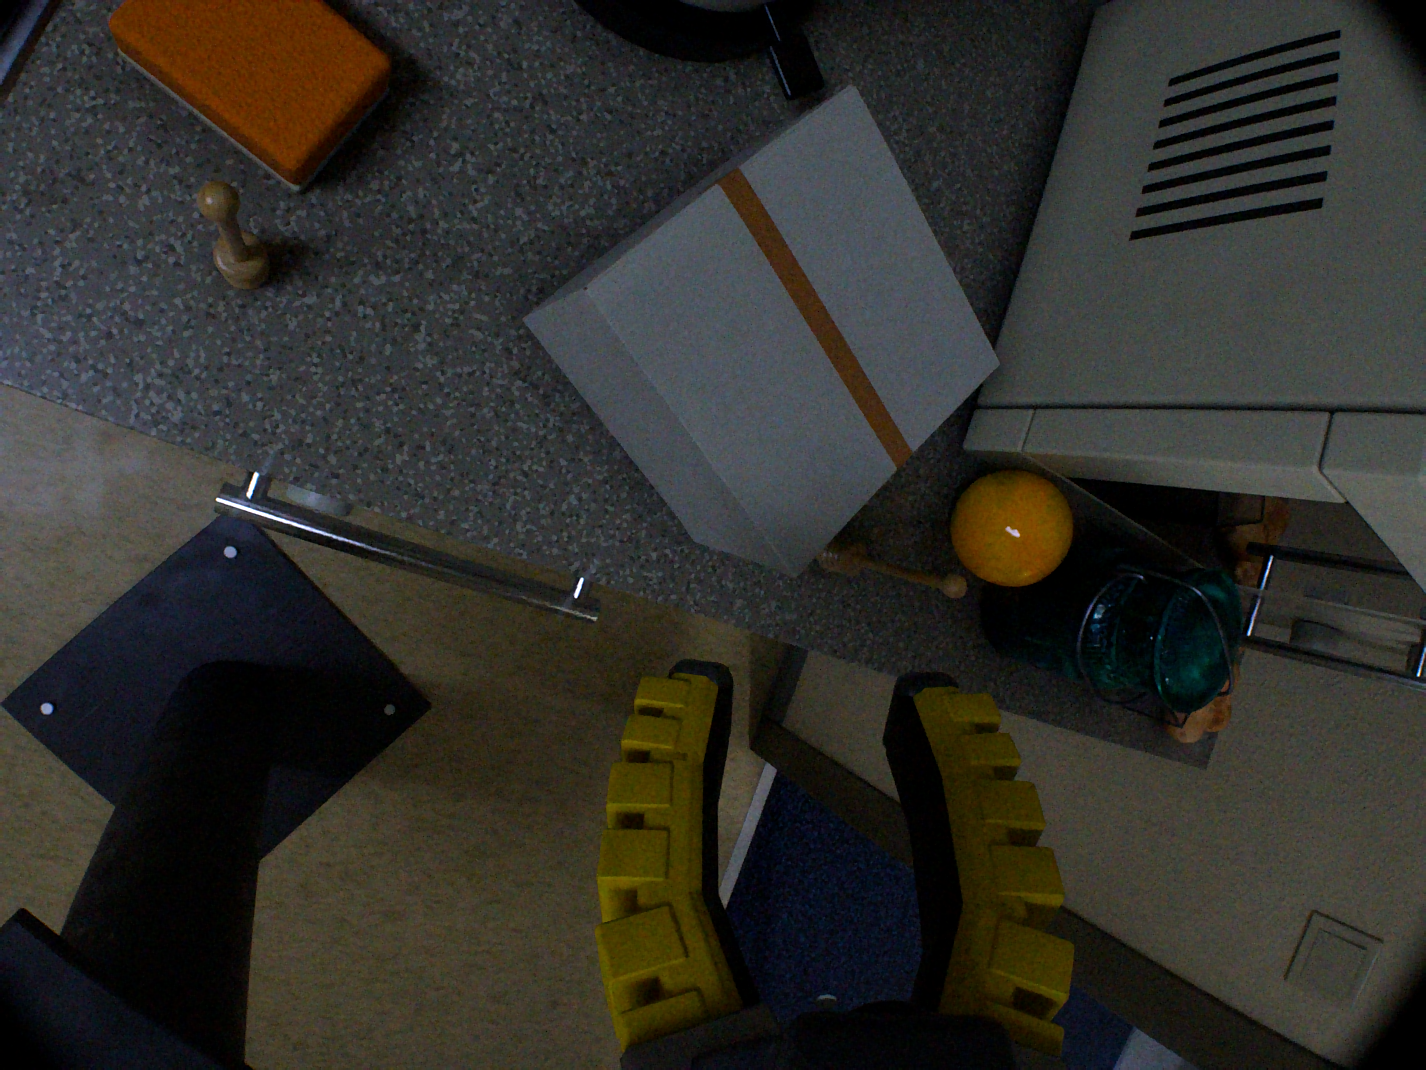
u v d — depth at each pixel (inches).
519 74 13.44
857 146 12.26
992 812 5.06
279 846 45.41
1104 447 15.33
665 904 4.51
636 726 5.68
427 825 49.75
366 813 47.77
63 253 10.54
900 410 13.41
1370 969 23.78
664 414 11.85
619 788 5.20
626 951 4.23
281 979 46.19
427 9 12.53
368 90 11.18
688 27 14.12
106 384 11.10
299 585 43.94
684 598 16.42
